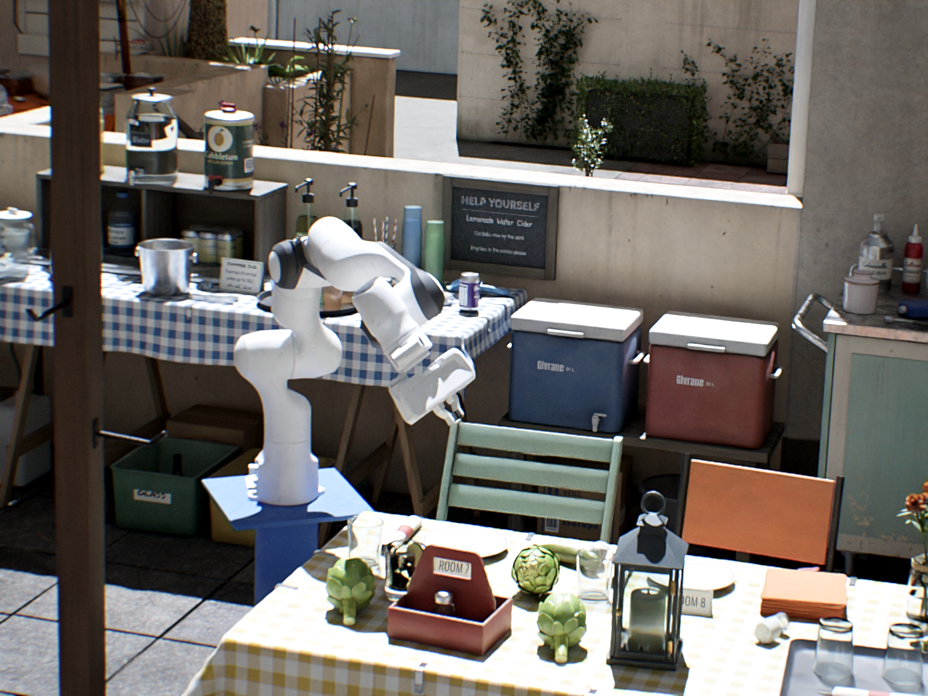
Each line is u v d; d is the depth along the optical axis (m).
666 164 20.044
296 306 4.413
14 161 6.962
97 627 3.342
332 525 6.485
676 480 6.416
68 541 3.287
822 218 6.273
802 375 6.394
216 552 6.191
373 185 6.637
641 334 6.506
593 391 6.148
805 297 6.339
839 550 5.823
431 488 6.813
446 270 6.634
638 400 6.557
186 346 6.098
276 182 6.724
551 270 6.518
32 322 6.217
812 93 6.200
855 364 5.663
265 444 4.578
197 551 6.191
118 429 7.079
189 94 9.937
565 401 6.178
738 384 6.043
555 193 6.460
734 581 4.059
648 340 6.504
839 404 5.702
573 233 6.494
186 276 6.214
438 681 3.544
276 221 6.594
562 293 6.546
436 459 6.785
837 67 6.163
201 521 6.348
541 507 4.639
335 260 4.116
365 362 5.950
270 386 4.506
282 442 4.547
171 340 6.100
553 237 6.493
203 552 6.185
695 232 6.389
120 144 6.846
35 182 6.959
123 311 6.130
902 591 4.052
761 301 6.380
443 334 5.887
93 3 3.119
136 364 7.005
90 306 3.206
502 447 4.694
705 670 3.613
